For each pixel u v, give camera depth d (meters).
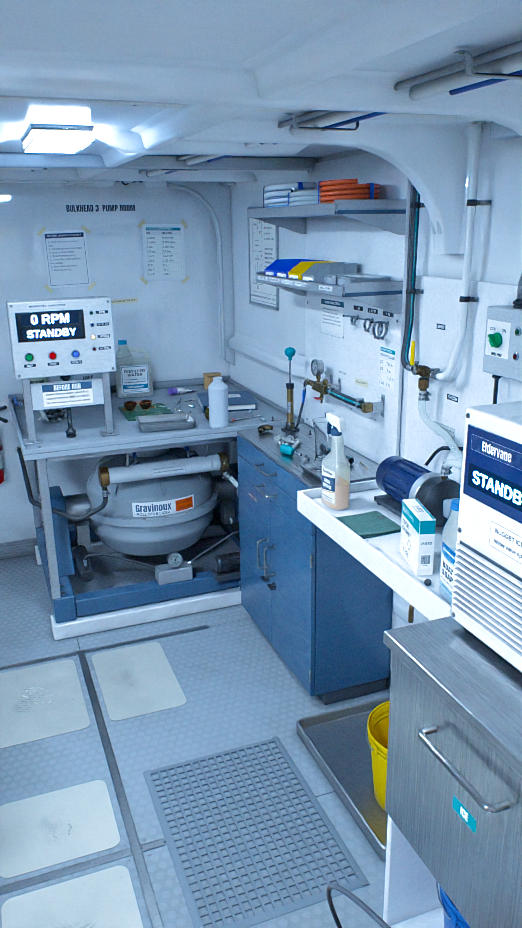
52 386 3.041
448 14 0.769
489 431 1.358
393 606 2.736
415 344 2.351
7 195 3.562
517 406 1.412
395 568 1.848
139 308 3.937
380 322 2.468
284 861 2.087
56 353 2.961
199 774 2.430
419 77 1.250
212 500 3.609
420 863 1.764
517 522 1.316
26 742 2.596
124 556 4.055
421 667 1.417
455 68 1.160
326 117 1.640
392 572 1.865
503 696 1.324
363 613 2.699
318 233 2.897
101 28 0.961
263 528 2.977
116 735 2.625
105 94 1.175
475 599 1.456
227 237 3.880
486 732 1.242
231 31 0.987
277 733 2.622
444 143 1.986
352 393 2.796
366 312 2.620
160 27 0.961
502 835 1.249
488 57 1.087
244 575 3.294
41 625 3.362
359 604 2.681
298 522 2.619
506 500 1.330
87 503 3.538
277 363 3.407
